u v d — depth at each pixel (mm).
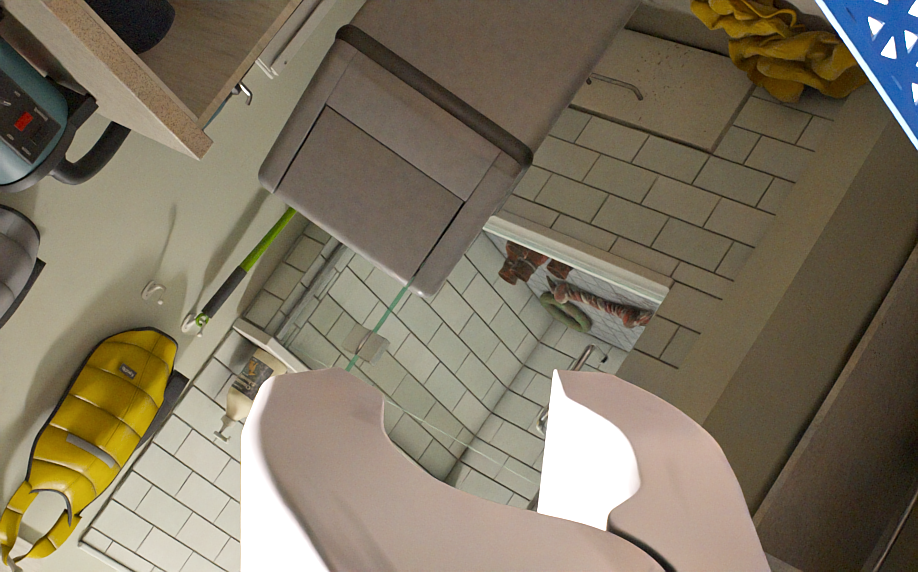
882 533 3028
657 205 2713
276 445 234
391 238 2226
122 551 3040
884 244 2648
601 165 2831
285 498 216
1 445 2736
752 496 2585
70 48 1985
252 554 234
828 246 2482
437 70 2144
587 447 261
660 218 2693
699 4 2624
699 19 2778
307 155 2210
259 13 2223
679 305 2567
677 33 2890
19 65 2111
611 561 206
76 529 2940
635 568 204
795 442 2641
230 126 2900
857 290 2625
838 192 2473
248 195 2994
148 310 2900
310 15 2924
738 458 2493
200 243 2943
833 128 2551
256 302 3081
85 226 2722
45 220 2651
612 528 216
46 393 2778
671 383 2429
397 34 2146
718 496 226
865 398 2715
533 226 2819
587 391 274
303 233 3129
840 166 2500
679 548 210
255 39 2190
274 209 3059
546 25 2179
